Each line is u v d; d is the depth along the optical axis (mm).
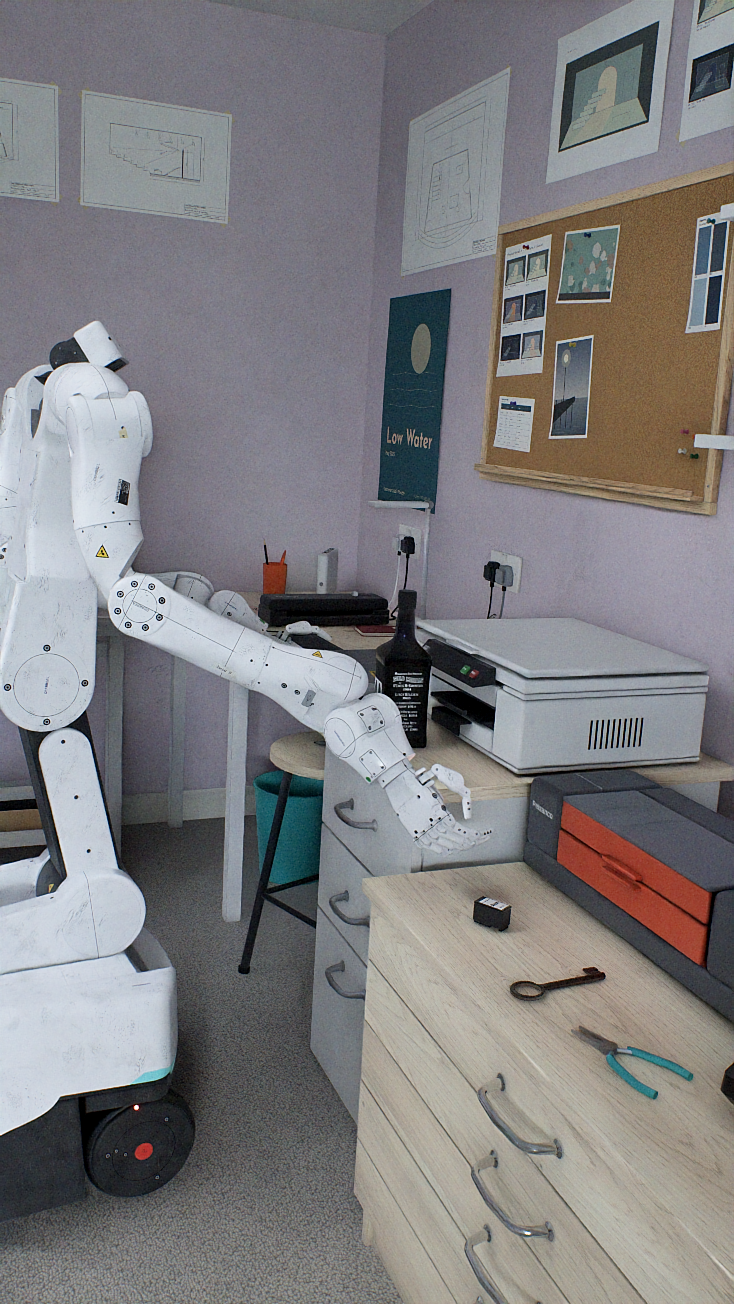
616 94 2274
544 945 1517
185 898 3056
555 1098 1193
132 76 3132
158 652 3499
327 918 2159
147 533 3410
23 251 3123
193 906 3010
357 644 2826
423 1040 1536
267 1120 2122
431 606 3153
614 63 2278
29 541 1771
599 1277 1144
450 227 2981
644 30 2185
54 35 3041
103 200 3170
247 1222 1853
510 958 1475
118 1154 1846
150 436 1606
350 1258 1787
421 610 3092
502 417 2723
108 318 3241
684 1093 1196
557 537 2527
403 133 3257
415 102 3176
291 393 3482
